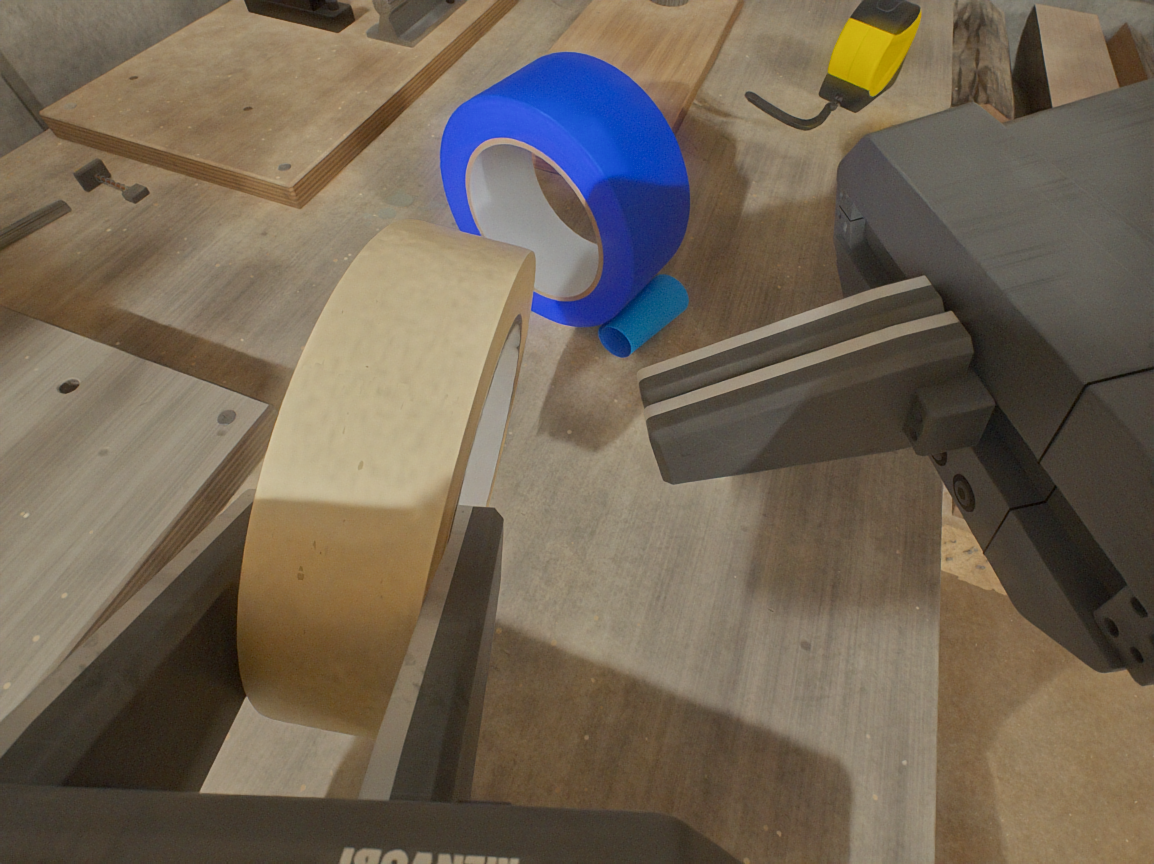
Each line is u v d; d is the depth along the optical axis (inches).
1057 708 39.74
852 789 7.77
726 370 4.59
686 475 4.88
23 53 14.43
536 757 7.82
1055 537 3.88
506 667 8.44
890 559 9.60
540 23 19.88
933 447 4.34
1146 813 36.53
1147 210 3.70
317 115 14.94
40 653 7.64
